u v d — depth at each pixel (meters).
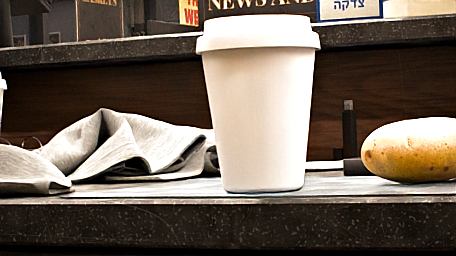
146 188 0.935
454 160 0.843
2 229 0.863
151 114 1.522
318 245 0.755
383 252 1.019
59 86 1.582
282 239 0.766
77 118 1.571
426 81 1.362
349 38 1.337
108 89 1.549
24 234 0.855
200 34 1.419
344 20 1.457
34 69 1.587
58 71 1.582
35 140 1.602
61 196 0.887
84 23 7.193
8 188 0.891
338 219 0.749
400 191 0.774
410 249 0.730
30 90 1.603
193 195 0.819
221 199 0.787
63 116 1.581
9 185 0.891
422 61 1.363
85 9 7.207
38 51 1.522
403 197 0.734
